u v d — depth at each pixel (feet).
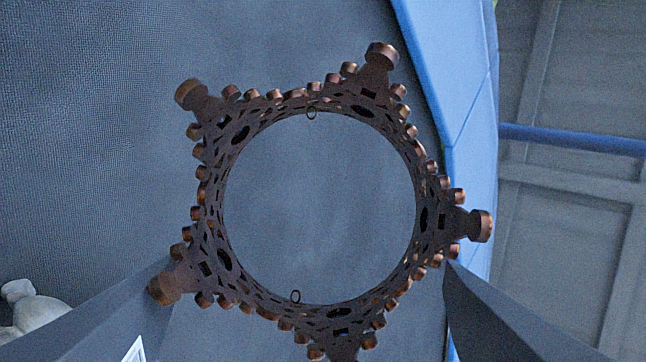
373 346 0.373
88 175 0.843
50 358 0.248
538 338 0.284
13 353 0.251
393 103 0.413
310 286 1.600
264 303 0.457
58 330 0.275
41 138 0.762
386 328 2.325
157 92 0.929
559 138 2.774
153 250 1.001
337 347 0.374
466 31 2.110
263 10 1.134
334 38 1.416
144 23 0.875
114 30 0.829
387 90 0.388
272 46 1.188
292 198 1.401
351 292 1.891
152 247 0.997
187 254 0.389
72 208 0.830
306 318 0.450
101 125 0.844
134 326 0.323
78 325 0.281
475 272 3.348
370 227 1.917
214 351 1.241
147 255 0.990
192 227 0.414
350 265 1.832
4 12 0.683
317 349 0.374
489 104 2.716
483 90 2.547
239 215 1.214
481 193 3.003
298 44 1.275
